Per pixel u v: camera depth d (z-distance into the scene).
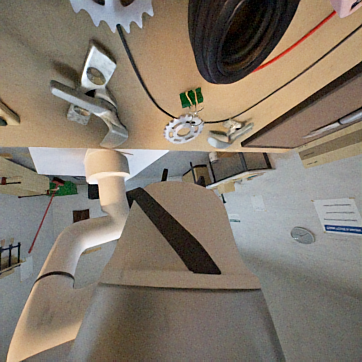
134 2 0.062
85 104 0.097
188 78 0.110
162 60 0.092
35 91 0.094
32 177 1.562
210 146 0.269
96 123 0.138
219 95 0.137
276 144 0.323
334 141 1.207
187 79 0.111
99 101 0.102
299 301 1.391
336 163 1.245
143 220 0.055
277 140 0.294
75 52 0.078
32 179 1.557
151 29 0.075
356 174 1.145
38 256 1.899
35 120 0.118
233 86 0.129
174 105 0.137
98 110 0.105
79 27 0.069
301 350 0.995
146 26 0.074
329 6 0.083
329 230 1.353
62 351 0.063
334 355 0.929
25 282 1.627
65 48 0.075
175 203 0.060
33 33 0.067
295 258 1.685
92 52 0.077
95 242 0.302
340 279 1.329
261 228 2.079
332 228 1.330
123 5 0.062
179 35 0.081
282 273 1.848
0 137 0.129
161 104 0.132
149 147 0.216
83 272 2.387
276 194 1.794
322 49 0.111
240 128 0.215
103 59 0.081
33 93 0.095
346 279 1.290
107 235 0.313
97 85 0.096
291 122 0.217
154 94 0.118
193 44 0.071
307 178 1.461
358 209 1.162
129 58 0.085
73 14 0.064
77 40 0.073
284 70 0.123
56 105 0.108
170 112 0.146
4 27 0.063
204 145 0.257
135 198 0.059
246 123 0.207
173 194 0.064
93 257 2.507
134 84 0.105
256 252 2.231
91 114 0.125
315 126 0.259
